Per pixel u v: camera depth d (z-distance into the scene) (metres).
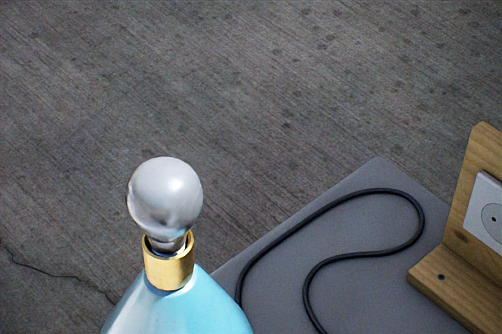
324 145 2.177
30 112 2.234
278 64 2.368
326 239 1.045
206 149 2.161
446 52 2.412
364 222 1.063
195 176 0.676
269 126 2.216
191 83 2.314
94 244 1.968
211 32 2.449
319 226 1.057
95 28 2.452
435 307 0.986
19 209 2.029
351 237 1.048
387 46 2.424
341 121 2.232
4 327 1.825
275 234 1.048
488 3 2.555
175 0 2.539
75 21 2.470
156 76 2.329
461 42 2.440
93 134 2.188
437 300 0.981
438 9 2.533
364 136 2.199
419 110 2.263
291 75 2.340
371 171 1.116
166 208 0.658
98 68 2.345
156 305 0.745
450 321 0.974
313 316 0.968
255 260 1.018
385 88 2.314
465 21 2.500
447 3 2.552
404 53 2.406
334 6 2.534
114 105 2.255
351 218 1.066
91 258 1.943
